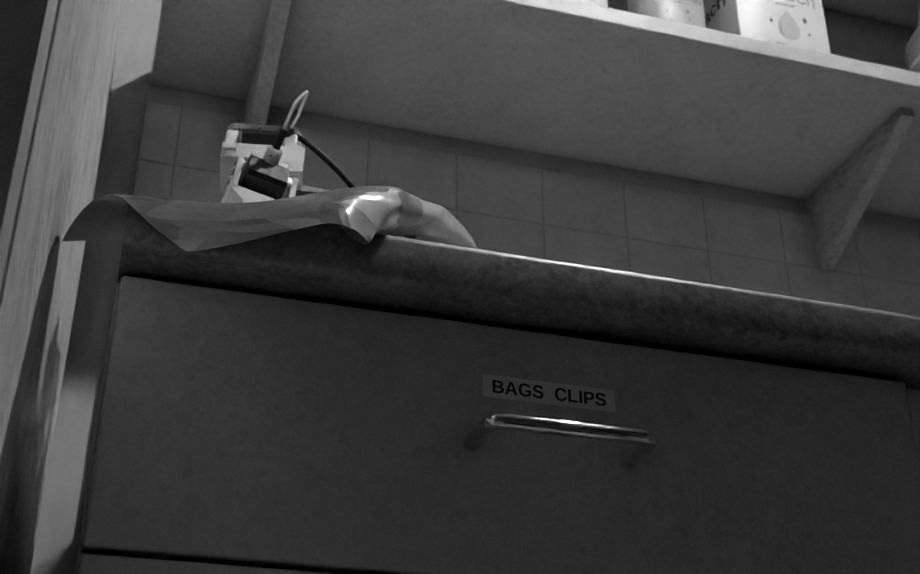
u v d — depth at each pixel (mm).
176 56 1424
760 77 1460
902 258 1687
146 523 636
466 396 724
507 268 740
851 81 1467
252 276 708
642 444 702
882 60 1871
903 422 809
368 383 709
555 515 706
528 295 736
